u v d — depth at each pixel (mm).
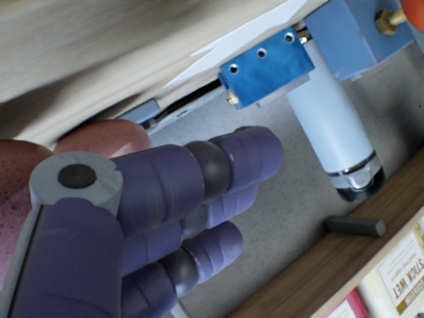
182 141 778
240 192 106
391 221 757
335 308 687
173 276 103
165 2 109
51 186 62
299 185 866
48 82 118
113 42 118
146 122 341
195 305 757
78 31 93
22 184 104
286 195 852
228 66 382
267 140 93
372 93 972
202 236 112
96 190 64
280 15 258
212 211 101
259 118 844
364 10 323
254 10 196
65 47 98
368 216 836
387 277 737
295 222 855
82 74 133
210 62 303
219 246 112
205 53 250
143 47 146
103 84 168
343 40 339
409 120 1014
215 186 82
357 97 951
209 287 771
